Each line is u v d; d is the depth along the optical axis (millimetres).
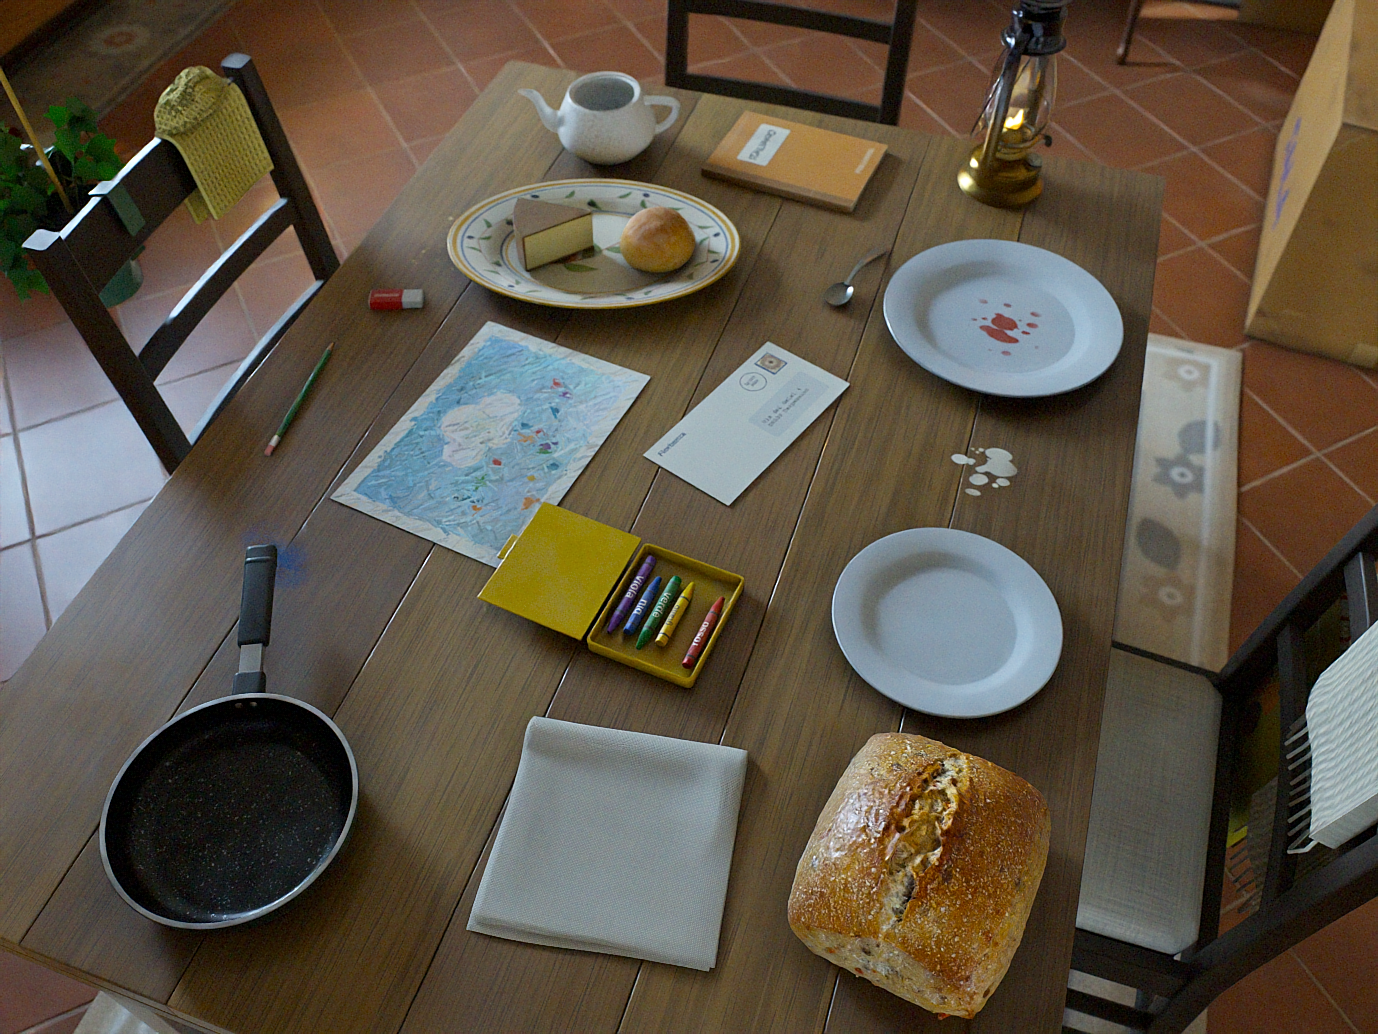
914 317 1333
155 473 2230
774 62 3163
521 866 934
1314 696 1074
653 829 955
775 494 1187
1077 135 2937
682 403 1269
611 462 1215
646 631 1066
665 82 2008
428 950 896
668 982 881
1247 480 2204
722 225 1427
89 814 968
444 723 1022
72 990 1614
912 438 1235
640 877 929
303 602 1105
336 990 877
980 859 840
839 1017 863
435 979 882
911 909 824
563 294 1357
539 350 1322
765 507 1176
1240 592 2039
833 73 3126
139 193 1325
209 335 2477
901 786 875
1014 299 1364
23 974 1628
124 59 3198
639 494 1188
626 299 1344
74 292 1238
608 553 1117
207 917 906
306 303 1629
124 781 947
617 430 1244
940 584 1105
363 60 3188
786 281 1398
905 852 842
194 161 1371
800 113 1629
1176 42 3234
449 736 1014
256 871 932
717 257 1392
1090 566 1127
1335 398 2341
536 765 990
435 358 1317
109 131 2980
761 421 1249
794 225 1467
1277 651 1317
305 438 1240
